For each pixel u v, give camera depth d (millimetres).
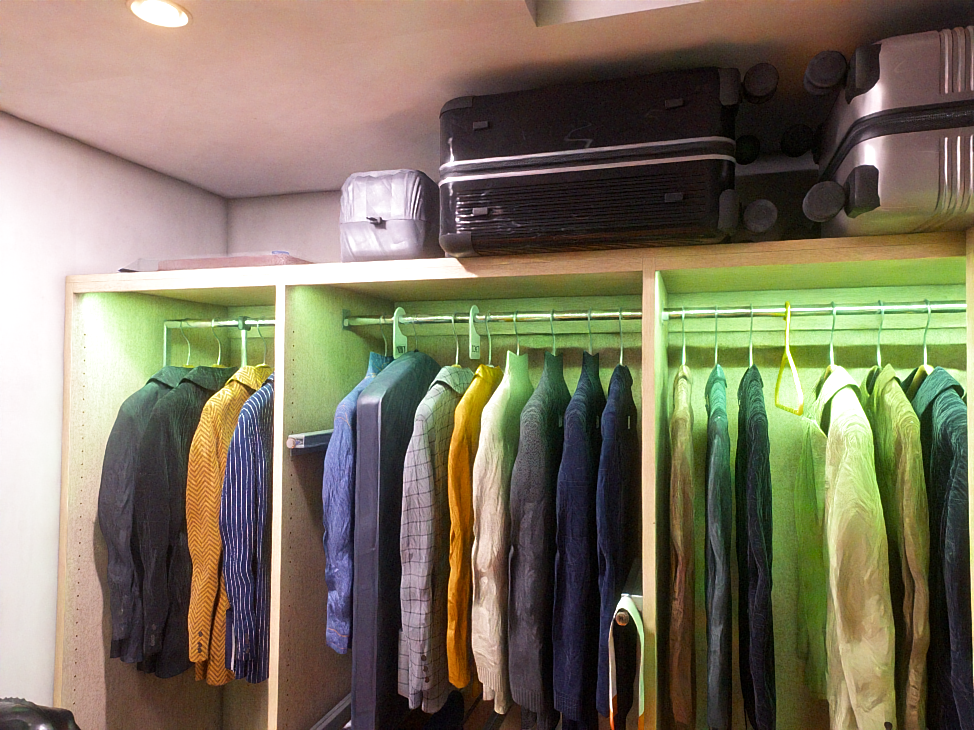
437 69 1290
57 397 1653
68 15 1121
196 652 1567
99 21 1137
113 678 1785
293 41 1190
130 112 1521
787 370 1717
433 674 1419
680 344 1795
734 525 1745
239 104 1466
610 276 1493
